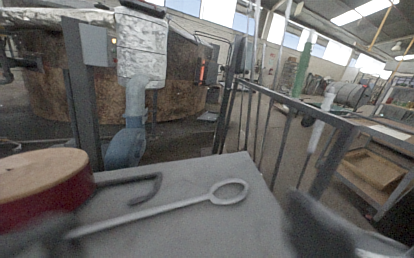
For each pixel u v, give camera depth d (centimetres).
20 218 19.8
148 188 31.7
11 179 19.4
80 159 24.3
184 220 26.7
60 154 24.3
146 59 110.2
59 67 115.7
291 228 6.8
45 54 110.7
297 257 6.0
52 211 22.1
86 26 43.4
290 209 7.2
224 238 25.1
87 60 46.4
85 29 43.6
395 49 675.6
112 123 141.3
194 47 165.0
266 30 640.8
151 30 105.9
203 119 208.1
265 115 295.5
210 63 186.0
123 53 104.1
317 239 5.2
